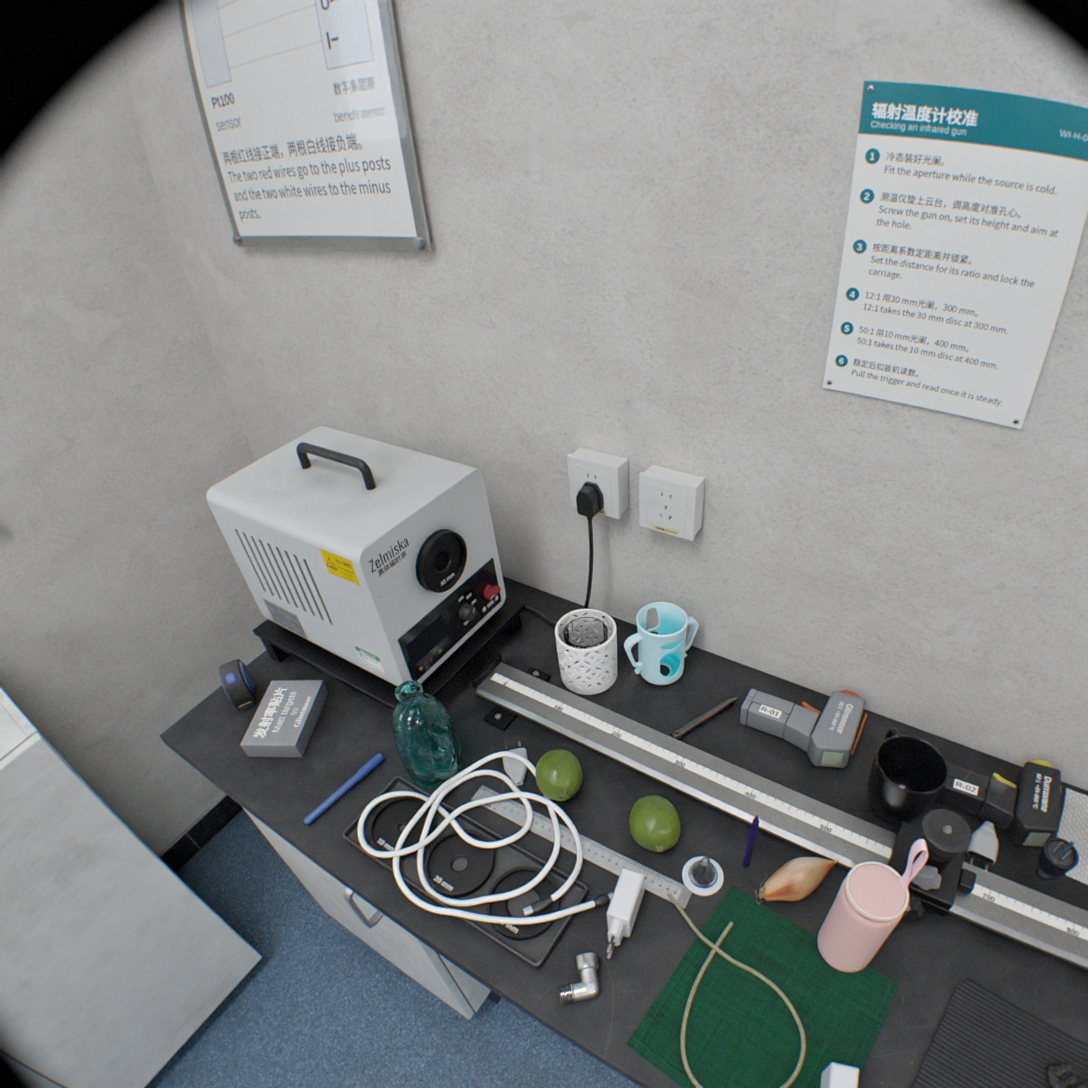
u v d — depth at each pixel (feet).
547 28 2.034
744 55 1.805
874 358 2.161
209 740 3.193
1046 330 1.819
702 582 3.227
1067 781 2.734
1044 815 2.457
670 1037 2.105
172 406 4.261
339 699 3.368
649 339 2.592
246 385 4.405
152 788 5.001
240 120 2.907
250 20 2.501
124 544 4.266
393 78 2.383
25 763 2.784
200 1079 4.116
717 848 2.634
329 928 5.003
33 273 3.220
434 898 2.486
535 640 3.627
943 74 1.572
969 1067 1.929
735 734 3.064
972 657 2.652
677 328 2.499
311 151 2.813
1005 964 2.181
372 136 2.602
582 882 2.556
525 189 2.468
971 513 2.305
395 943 3.742
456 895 2.504
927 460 2.282
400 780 2.936
